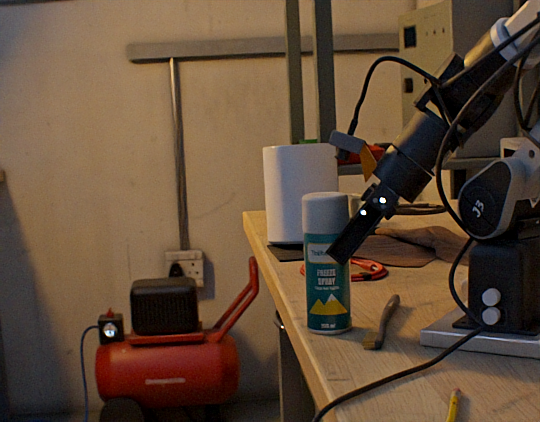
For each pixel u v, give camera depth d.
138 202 3.128
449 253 1.356
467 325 0.916
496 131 2.088
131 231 3.140
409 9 3.117
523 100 2.043
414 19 2.367
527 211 0.901
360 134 3.163
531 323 0.909
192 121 3.106
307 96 3.128
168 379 2.890
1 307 3.136
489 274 0.895
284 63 3.106
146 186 3.123
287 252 1.455
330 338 0.973
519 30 0.799
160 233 3.149
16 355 3.164
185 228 3.155
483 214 0.897
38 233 3.112
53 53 3.032
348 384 0.821
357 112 0.984
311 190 1.466
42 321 3.156
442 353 0.859
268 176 1.496
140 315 2.899
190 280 2.972
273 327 3.231
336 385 0.820
